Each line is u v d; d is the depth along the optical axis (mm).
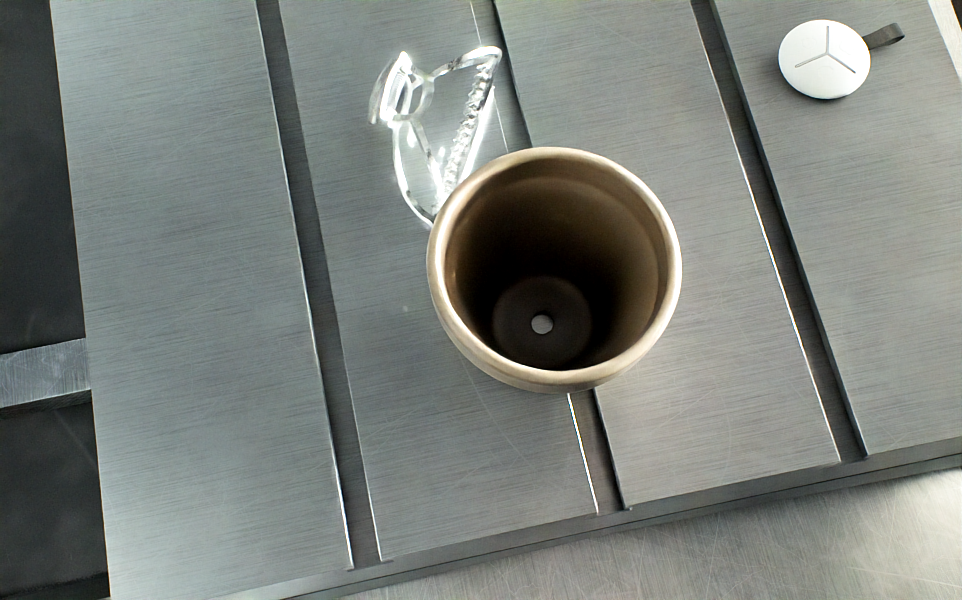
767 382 579
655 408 575
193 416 579
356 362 587
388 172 623
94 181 625
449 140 629
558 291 591
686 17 653
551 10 656
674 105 634
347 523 582
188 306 599
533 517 558
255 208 618
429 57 648
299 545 556
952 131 625
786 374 580
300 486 565
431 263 497
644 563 664
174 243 611
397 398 580
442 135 631
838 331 587
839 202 612
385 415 577
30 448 901
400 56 595
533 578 664
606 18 654
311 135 632
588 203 537
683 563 667
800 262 602
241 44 653
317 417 577
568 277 589
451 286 518
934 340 585
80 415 910
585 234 556
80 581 871
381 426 575
